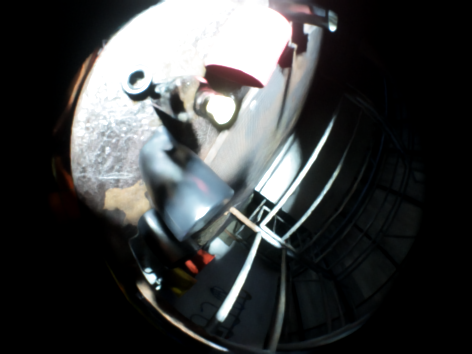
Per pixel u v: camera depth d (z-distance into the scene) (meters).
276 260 2.031
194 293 0.776
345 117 0.980
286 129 0.726
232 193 0.118
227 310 0.203
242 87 0.171
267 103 0.254
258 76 0.079
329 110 1.078
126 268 0.147
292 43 0.125
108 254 0.091
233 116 0.203
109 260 0.093
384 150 0.697
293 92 0.349
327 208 1.195
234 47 0.053
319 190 1.241
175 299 0.590
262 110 0.260
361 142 0.909
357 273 0.497
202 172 0.105
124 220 0.121
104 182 0.071
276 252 2.311
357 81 0.670
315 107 1.162
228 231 2.026
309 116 1.219
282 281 0.431
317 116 1.171
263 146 0.496
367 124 0.800
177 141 0.124
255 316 0.701
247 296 1.003
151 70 0.052
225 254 1.606
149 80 0.056
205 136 0.192
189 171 0.098
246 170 0.514
